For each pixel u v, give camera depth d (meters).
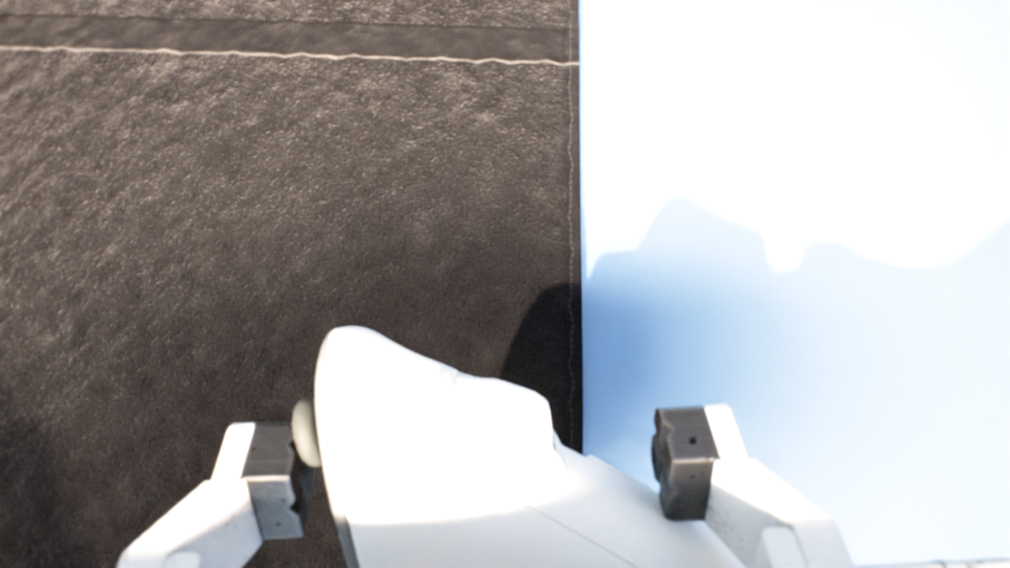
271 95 0.380
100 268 0.347
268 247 0.352
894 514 0.321
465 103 0.381
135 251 0.350
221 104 0.378
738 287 0.354
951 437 0.332
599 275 0.355
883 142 0.383
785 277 0.357
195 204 0.359
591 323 0.347
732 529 0.164
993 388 0.340
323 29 0.395
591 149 0.378
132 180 0.363
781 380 0.340
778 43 0.402
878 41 0.404
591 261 0.358
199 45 0.390
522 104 0.381
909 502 0.322
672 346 0.344
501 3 0.402
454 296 0.346
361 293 0.345
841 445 0.330
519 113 0.379
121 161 0.366
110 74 0.383
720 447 0.164
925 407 0.337
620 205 0.368
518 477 0.161
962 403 0.338
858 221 0.367
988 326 0.350
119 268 0.347
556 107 0.381
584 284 0.354
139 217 0.356
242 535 0.163
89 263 0.348
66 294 0.342
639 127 0.383
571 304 0.346
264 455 0.165
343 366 0.157
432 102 0.381
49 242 0.351
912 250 0.363
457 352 0.337
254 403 0.327
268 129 0.374
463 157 0.370
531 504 0.159
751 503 0.156
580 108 0.386
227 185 0.363
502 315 0.343
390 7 0.400
